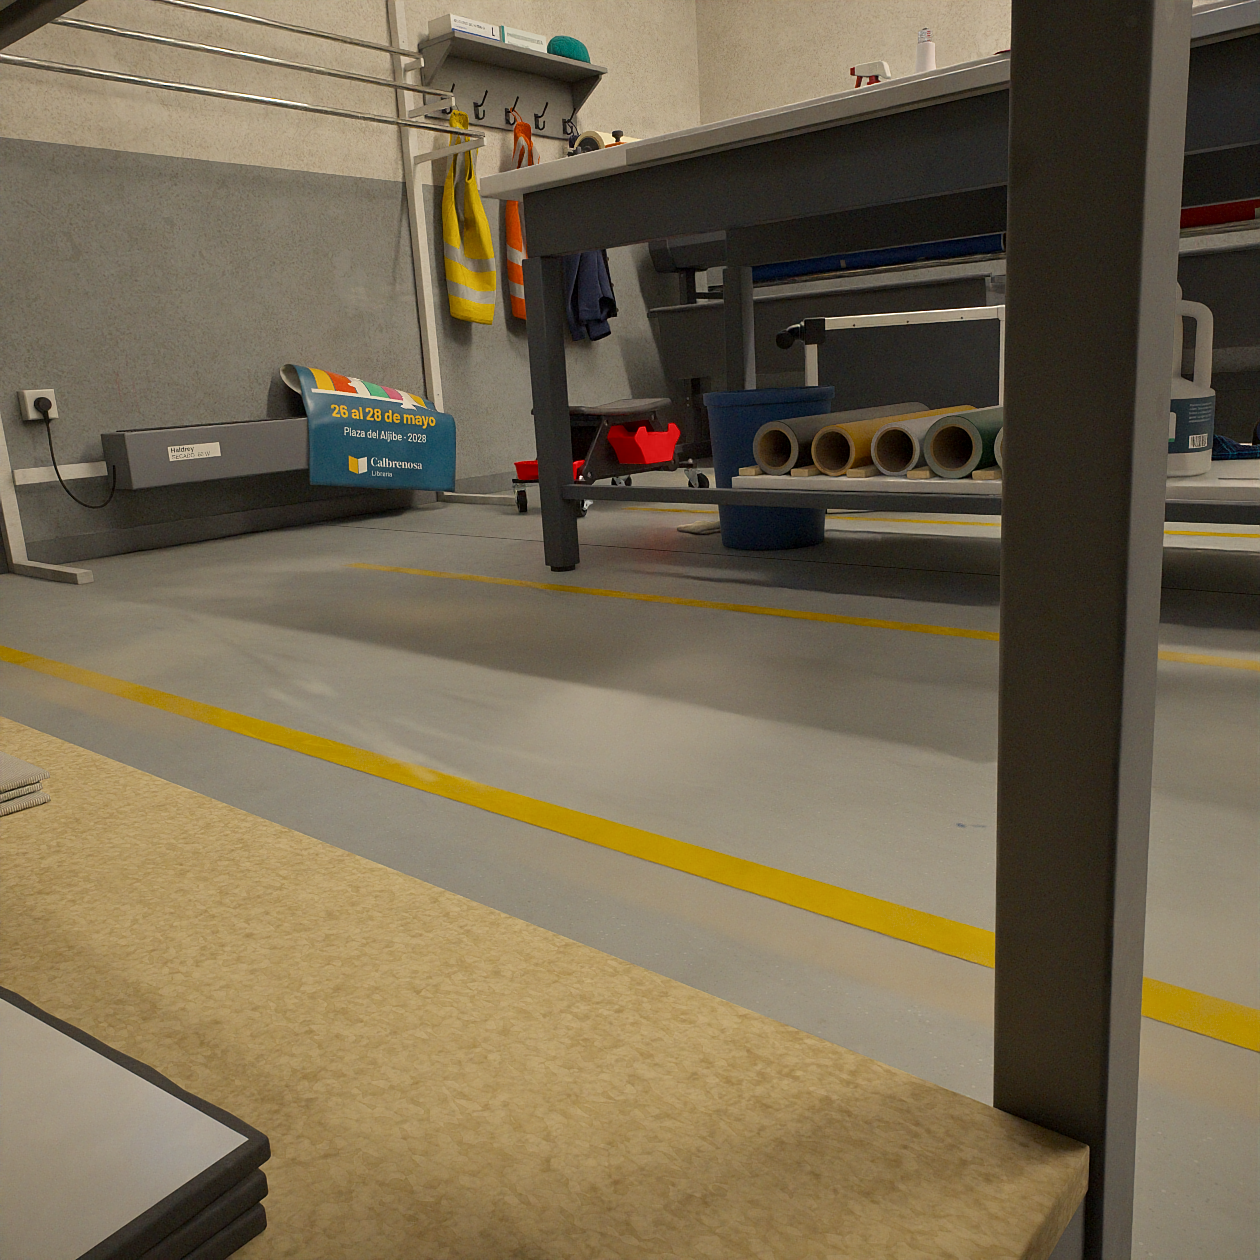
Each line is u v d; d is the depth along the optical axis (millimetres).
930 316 2990
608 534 3099
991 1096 678
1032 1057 389
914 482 1987
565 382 2491
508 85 4246
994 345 2990
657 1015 469
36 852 682
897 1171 372
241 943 553
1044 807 367
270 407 3636
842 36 4647
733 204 2065
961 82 1682
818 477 2142
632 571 2509
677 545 2834
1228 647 1610
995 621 1846
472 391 4285
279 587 2583
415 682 1692
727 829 1088
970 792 1142
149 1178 352
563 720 1461
